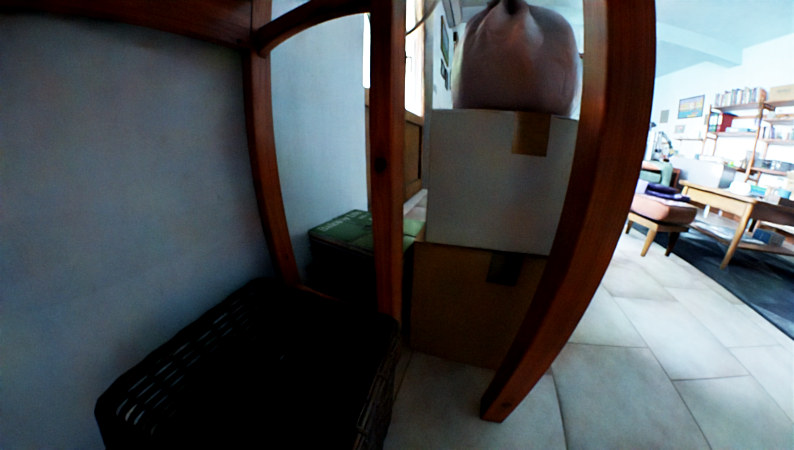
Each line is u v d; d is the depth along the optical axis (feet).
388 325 0.650
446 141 0.827
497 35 0.727
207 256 0.881
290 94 1.270
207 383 0.505
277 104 1.188
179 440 0.331
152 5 0.336
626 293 1.649
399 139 0.767
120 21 0.279
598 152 0.369
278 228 1.210
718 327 0.839
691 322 1.029
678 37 3.995
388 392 0.595
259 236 1.216
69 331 0.260
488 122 0.752
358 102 2.123
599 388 0.857
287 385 0.934
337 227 1.643
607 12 0.255
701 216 4.354
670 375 0.725
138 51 0.412
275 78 1.119
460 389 1.048
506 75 0.748
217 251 0.938
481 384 1.066
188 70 0.633
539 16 0.688
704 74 4.790
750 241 1.309
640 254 2.339
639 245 2.679
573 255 0.456
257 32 0.791
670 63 6.268
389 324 0.648
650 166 4.806
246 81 0.864
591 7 0.299
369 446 0.402
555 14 0.632
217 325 0.595
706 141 5.464
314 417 0.838
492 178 0.820
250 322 0.761
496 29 0.725
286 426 0.761
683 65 5.798
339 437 0.755
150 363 0.340
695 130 6.091
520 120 0.710
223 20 0.608
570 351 1.182
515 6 0.744
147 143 0.551
